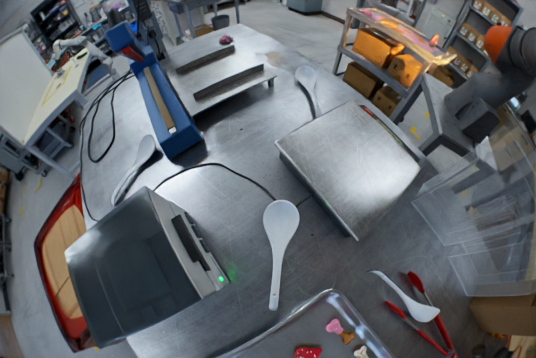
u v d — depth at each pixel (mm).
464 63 1214
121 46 148
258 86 429
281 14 2771
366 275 255
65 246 597
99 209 298
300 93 418
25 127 632
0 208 879
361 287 247
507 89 239
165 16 1626
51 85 930
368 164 279
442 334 176
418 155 349
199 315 231
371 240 278
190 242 190
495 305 129
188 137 324
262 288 252
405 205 302
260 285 254
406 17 1593
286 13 2808
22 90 562
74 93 760
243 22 2571
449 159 1394
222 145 356
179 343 206
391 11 1770
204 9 2867
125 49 155
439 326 184
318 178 269
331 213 274
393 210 299
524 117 745
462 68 1276
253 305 241
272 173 330
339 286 250
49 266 532
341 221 245
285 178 326
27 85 627
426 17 1388
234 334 220
